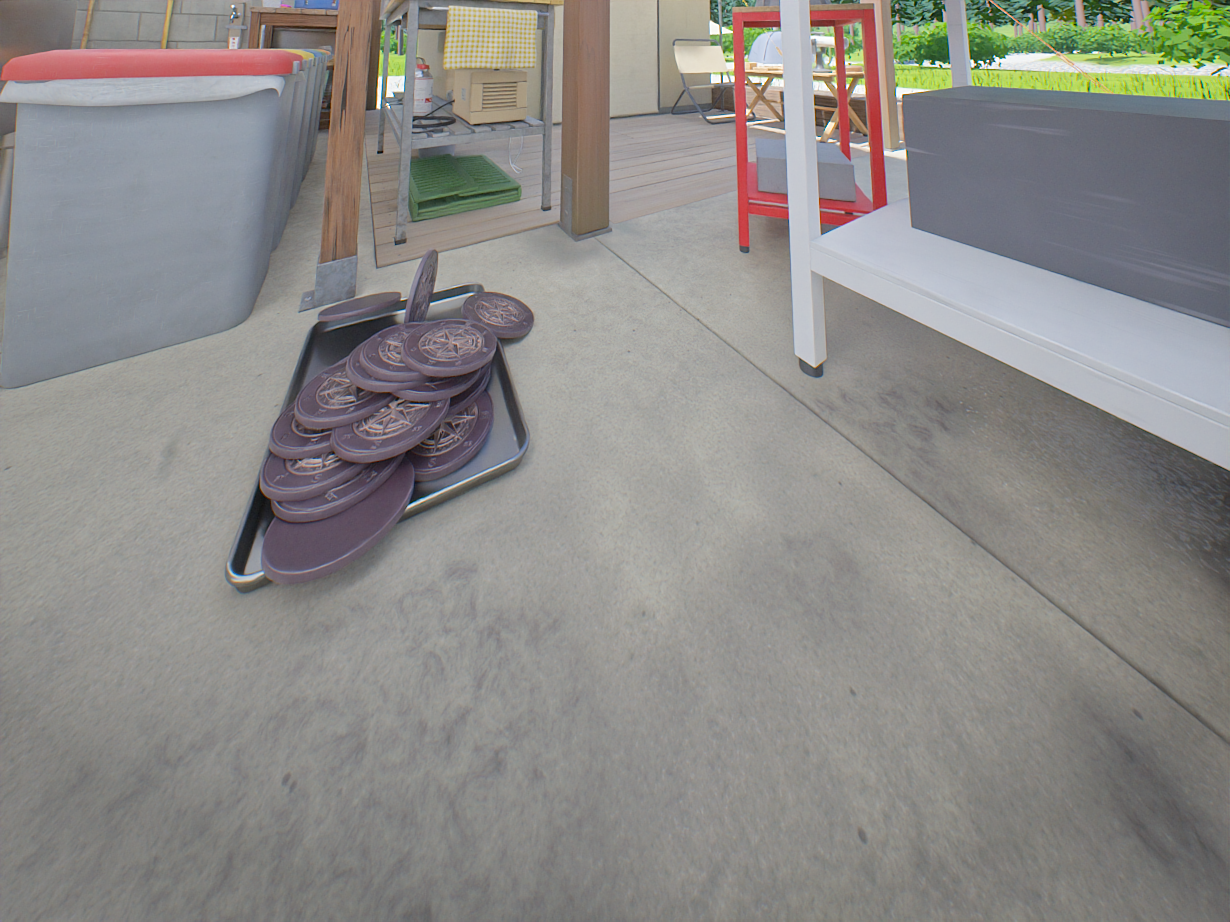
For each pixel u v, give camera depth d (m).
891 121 2.279
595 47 1.278
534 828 0.292
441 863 0.279
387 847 0.284
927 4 45.523
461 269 1.031
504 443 0.576
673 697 0.351
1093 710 0.345
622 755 0.322
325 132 2.708
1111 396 0.428
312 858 0.280
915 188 0.762
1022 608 0.408
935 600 0.413
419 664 0.369
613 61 3.225
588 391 0.665
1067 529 0.475
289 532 0.445
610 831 0.291
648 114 3.443
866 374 0.702
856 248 0.683
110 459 0.552
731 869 0.277
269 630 0.390
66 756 0.320
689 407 0.636
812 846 0.285
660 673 0.364
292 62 0.903
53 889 0.270
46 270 0.686
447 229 1.242
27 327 0.673
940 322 0.552
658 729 0.334
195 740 0.328
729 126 2.929
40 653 0.375
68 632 0.388
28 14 1.016
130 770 0.314
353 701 0.348
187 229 0.779
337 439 0.523
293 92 1.155
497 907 0.265
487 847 0.285
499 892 0.269
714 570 0.437
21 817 0.295
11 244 0.675
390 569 0.436
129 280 0.736
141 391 0.661
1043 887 0.272
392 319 0.838
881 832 0.291
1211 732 0.334
